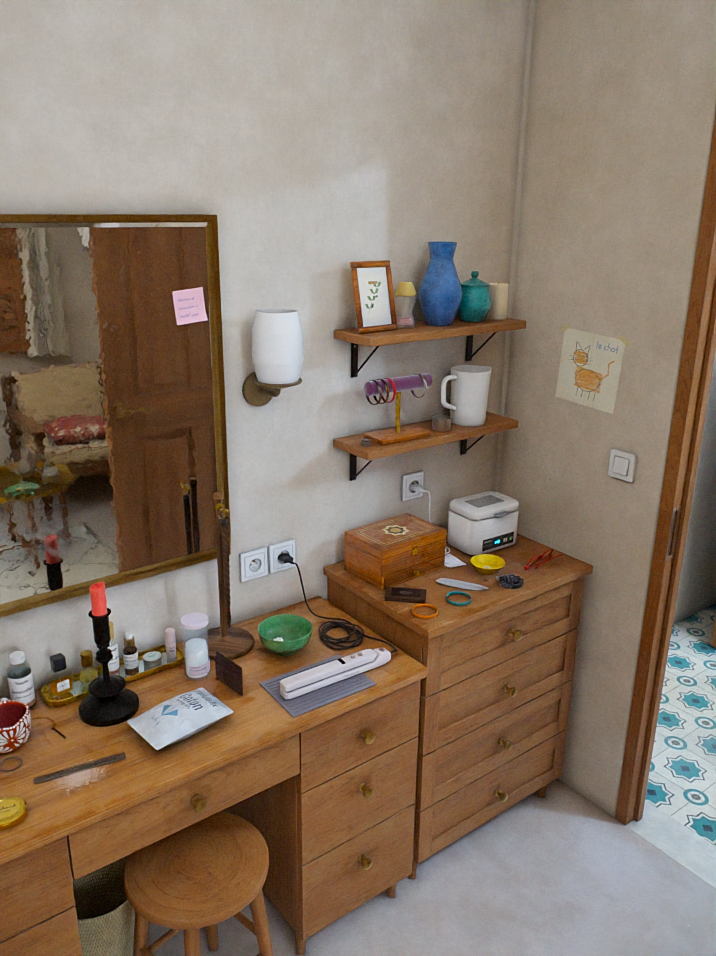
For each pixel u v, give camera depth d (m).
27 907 1.477
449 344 2.382
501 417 2.445
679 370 2.075
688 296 2.022
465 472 2.574
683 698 3.162
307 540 2.249
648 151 2.033
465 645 2.101
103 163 1.651
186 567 2.031
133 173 1.693
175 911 1.652
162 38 1.656
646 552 2.259
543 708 2.414
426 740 2.096
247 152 1.836
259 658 2.002
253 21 1.763
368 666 1.943
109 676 1.767
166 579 2.005
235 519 2.083
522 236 2.406
